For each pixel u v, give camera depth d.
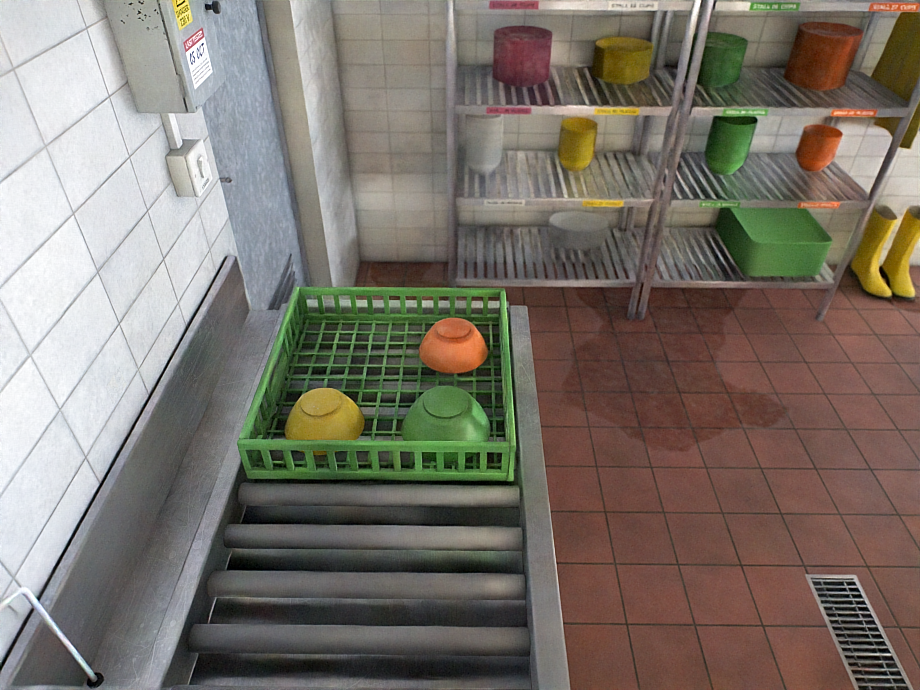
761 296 3.234
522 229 3.304
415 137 3.047
